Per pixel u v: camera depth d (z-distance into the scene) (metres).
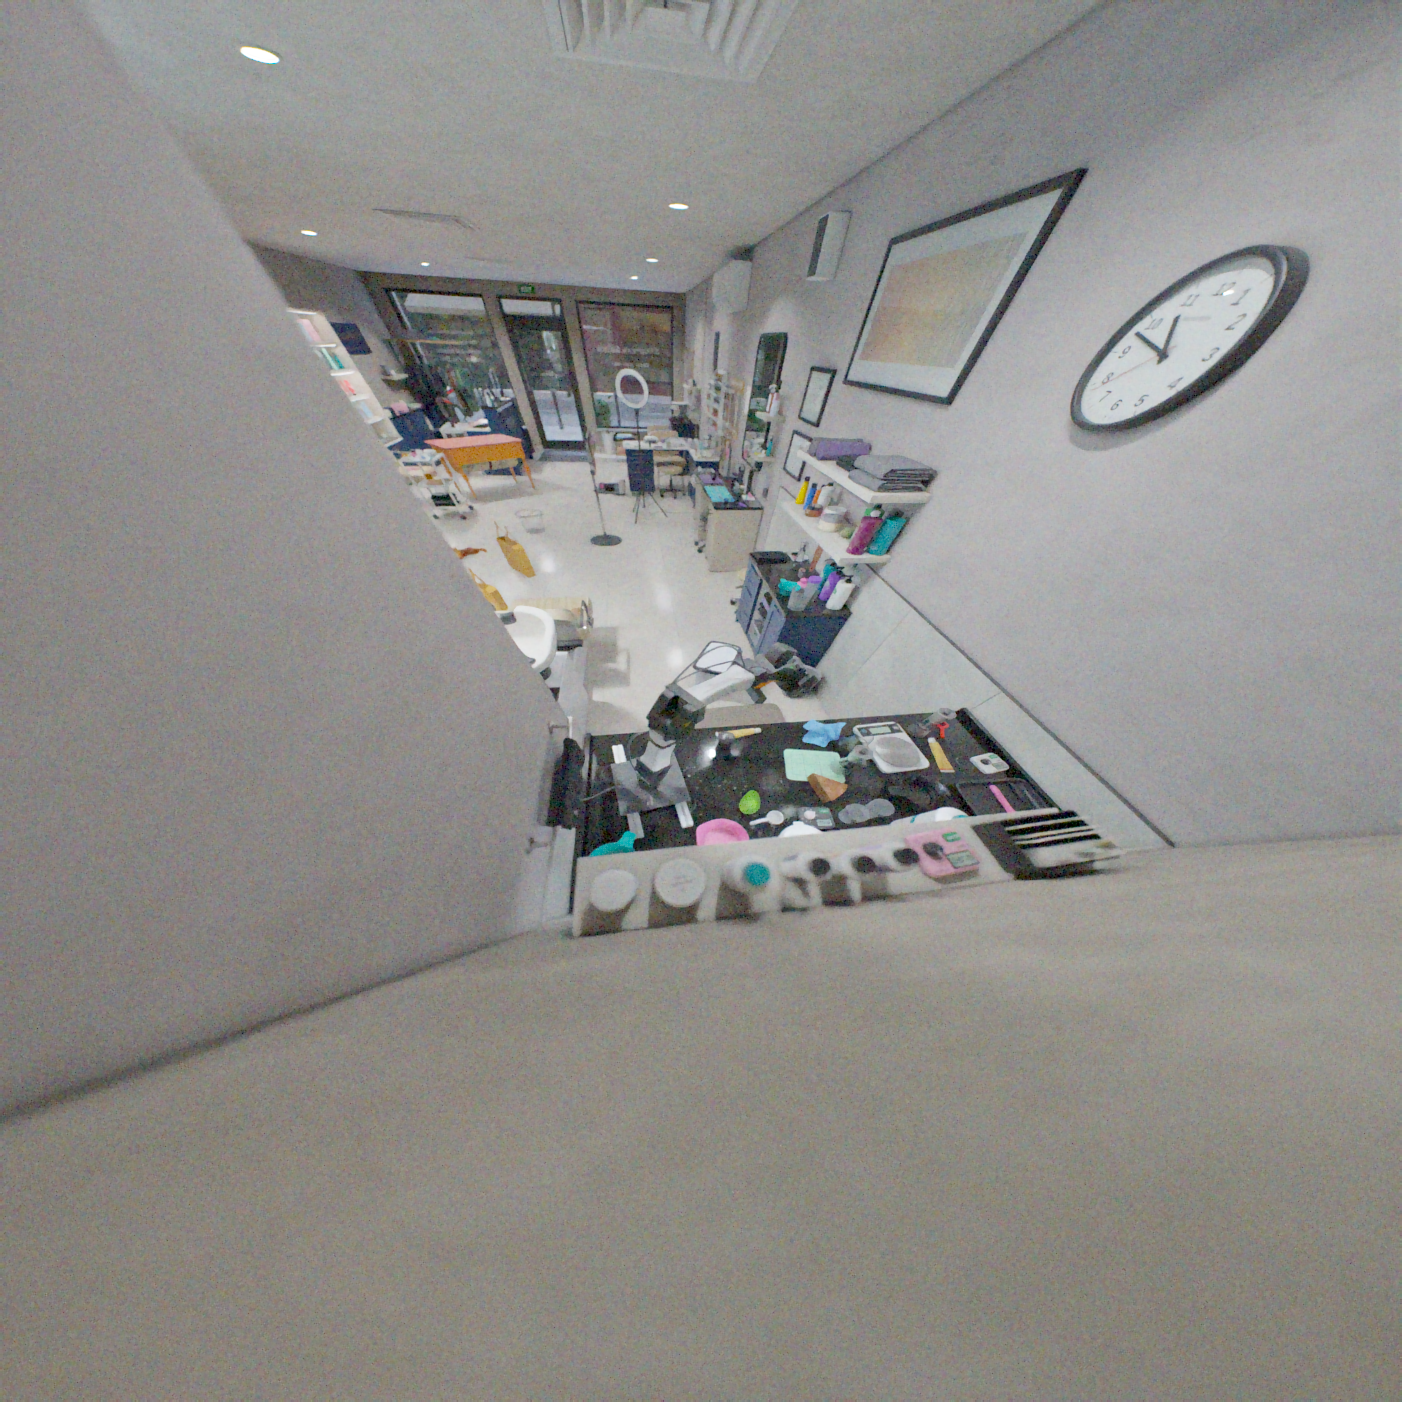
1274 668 0.634
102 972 0.153
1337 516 0.563
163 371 0.194
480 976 0.283
